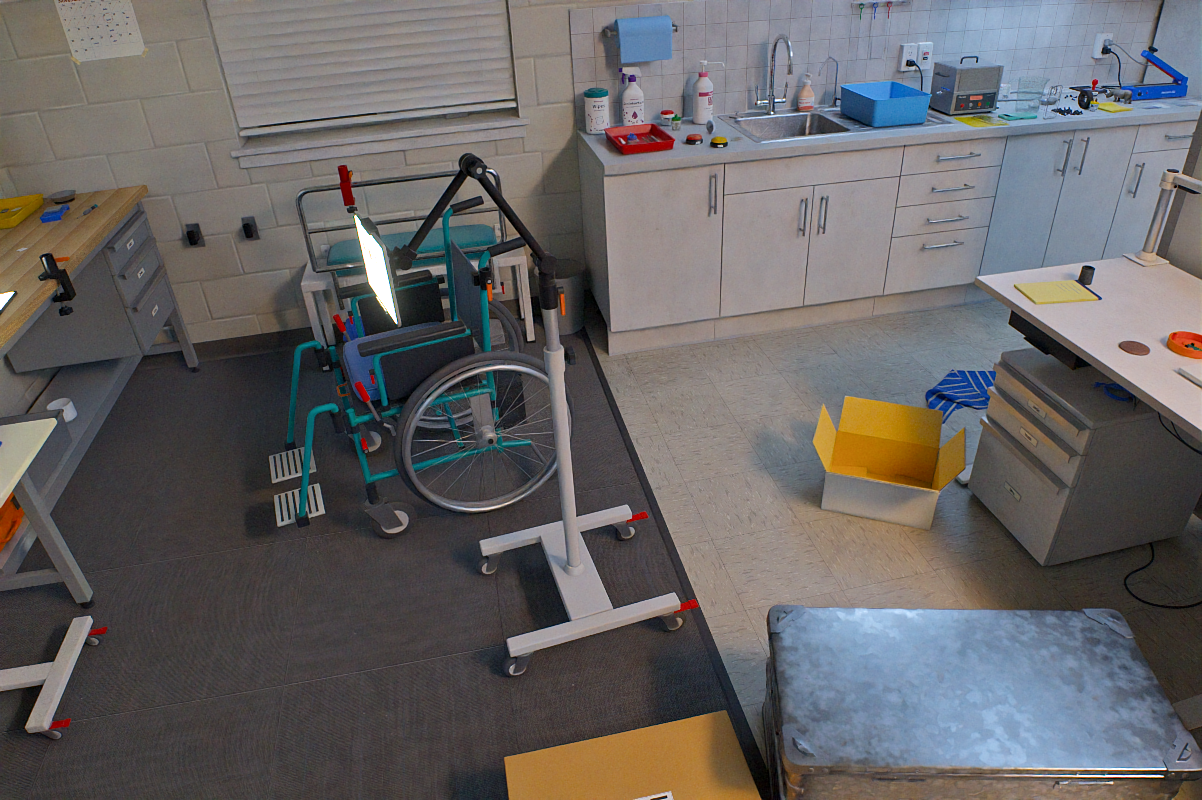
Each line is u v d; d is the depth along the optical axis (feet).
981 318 12.121
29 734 6.520
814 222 10.981
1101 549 7.605
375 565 8.155
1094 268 7.450
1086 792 4.854
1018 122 10.835
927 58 11.869
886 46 11.778
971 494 8.632
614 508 8.114
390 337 7.535
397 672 6.979
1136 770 4.648
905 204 11.126
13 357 9.722
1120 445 6.851
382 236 11.538
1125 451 6.909
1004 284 7.604
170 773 6.185
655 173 10.143
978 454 8.335
